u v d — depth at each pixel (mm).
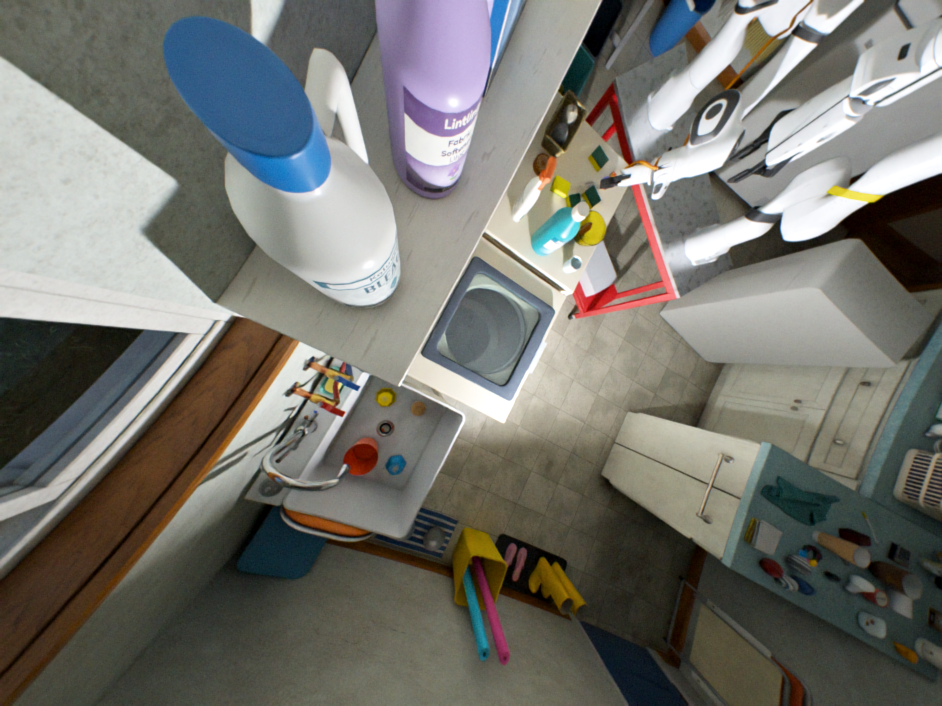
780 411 2220
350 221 201
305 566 1380
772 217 1132
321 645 1252
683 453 1921
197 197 269
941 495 1771
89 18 190
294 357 657
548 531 2248
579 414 2310
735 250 2746
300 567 1374
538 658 1756
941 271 3445
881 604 1720
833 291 1706
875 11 1832
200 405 505
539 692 1583
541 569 2118
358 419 1269
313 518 951
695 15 2153
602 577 2408
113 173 219
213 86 135
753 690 2188
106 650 750
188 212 269
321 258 210
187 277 299
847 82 648
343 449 1255
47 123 191
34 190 198
